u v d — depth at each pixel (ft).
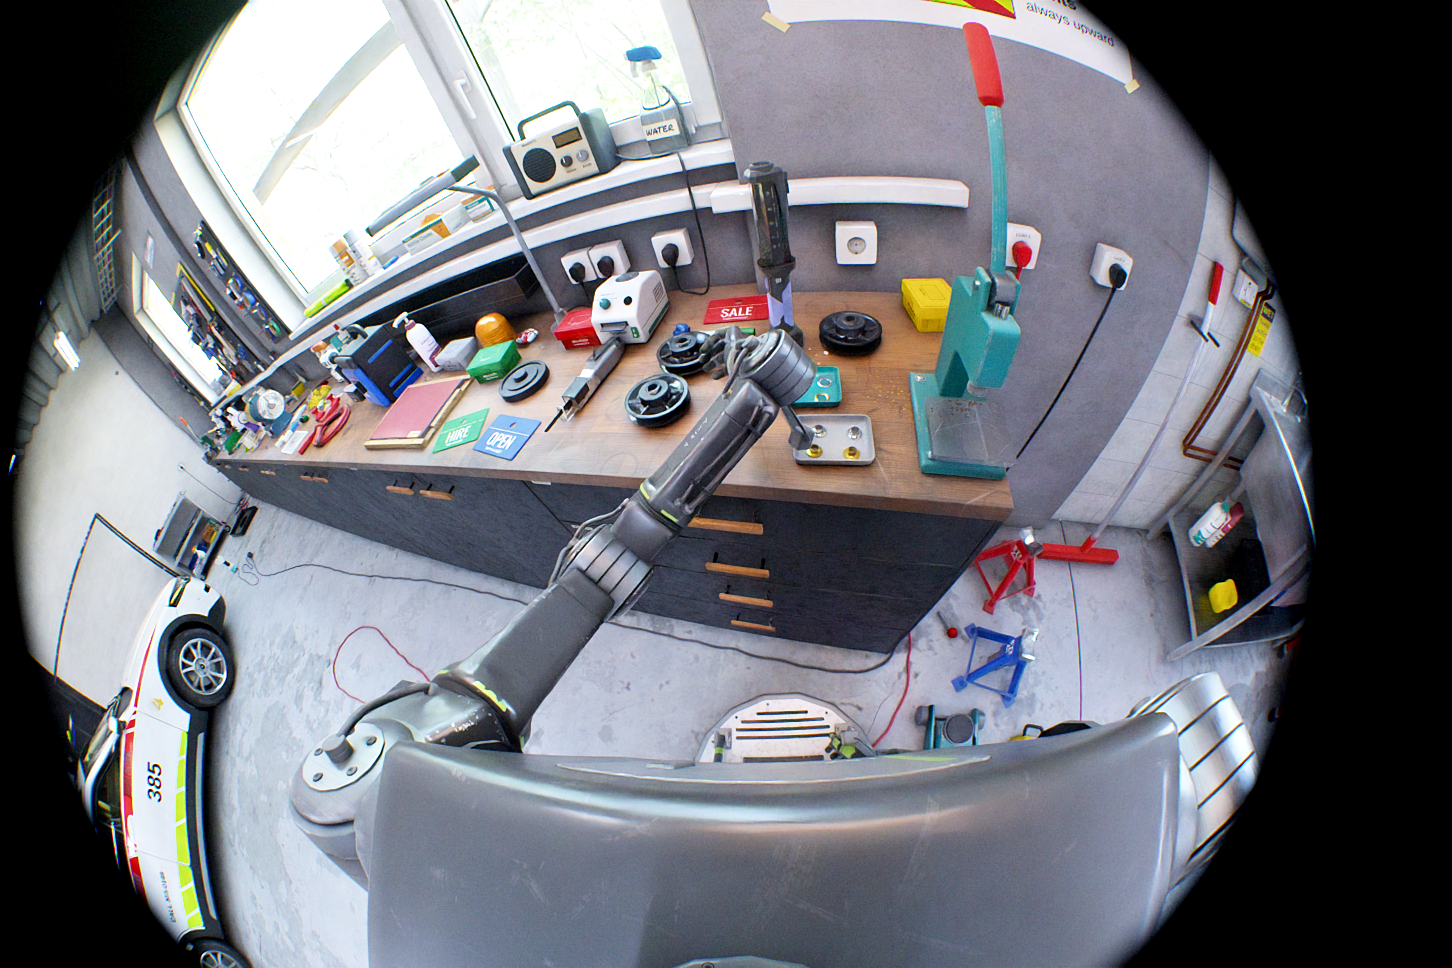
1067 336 2.062
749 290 2.933
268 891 3.288
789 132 1.785
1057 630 3.274
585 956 0.217
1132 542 3.278
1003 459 1.358
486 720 0.694
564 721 4.499
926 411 1.617
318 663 6.184
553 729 4.472
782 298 2.091
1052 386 2.464
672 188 2.473
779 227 1.748
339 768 0.478
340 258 3.723
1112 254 1.305
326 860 3.774
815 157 1.873
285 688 6.080
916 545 1.988
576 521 3.040
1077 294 1.770
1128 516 3.266
